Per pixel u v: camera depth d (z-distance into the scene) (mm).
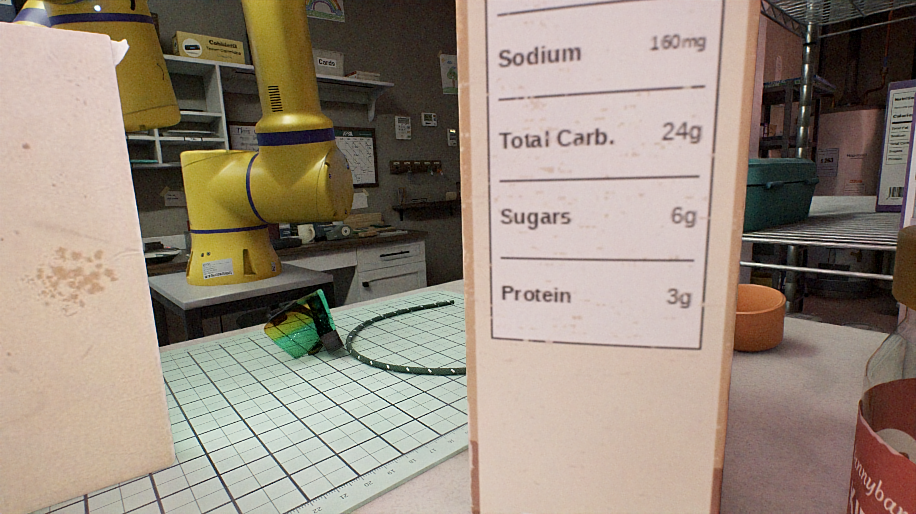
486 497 130
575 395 118
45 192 197
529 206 112
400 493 213
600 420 118
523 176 111
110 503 211
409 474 223
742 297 393
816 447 235
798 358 346
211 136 2210
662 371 112
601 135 105
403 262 2707
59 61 195
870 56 3791
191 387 332
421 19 3207
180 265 1932
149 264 1911
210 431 270
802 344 373
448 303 522
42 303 201
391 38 3068
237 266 984
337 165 983
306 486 217
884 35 3711
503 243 115
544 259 113
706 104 100
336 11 2801
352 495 209
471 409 126
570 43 103
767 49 3310
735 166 101
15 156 191
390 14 3045
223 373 355
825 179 3666
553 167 109
